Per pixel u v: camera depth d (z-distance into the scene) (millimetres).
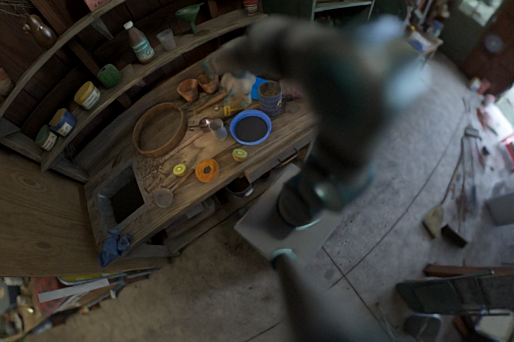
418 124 1697
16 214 358
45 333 1078
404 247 1285
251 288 1331
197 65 846
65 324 1175
